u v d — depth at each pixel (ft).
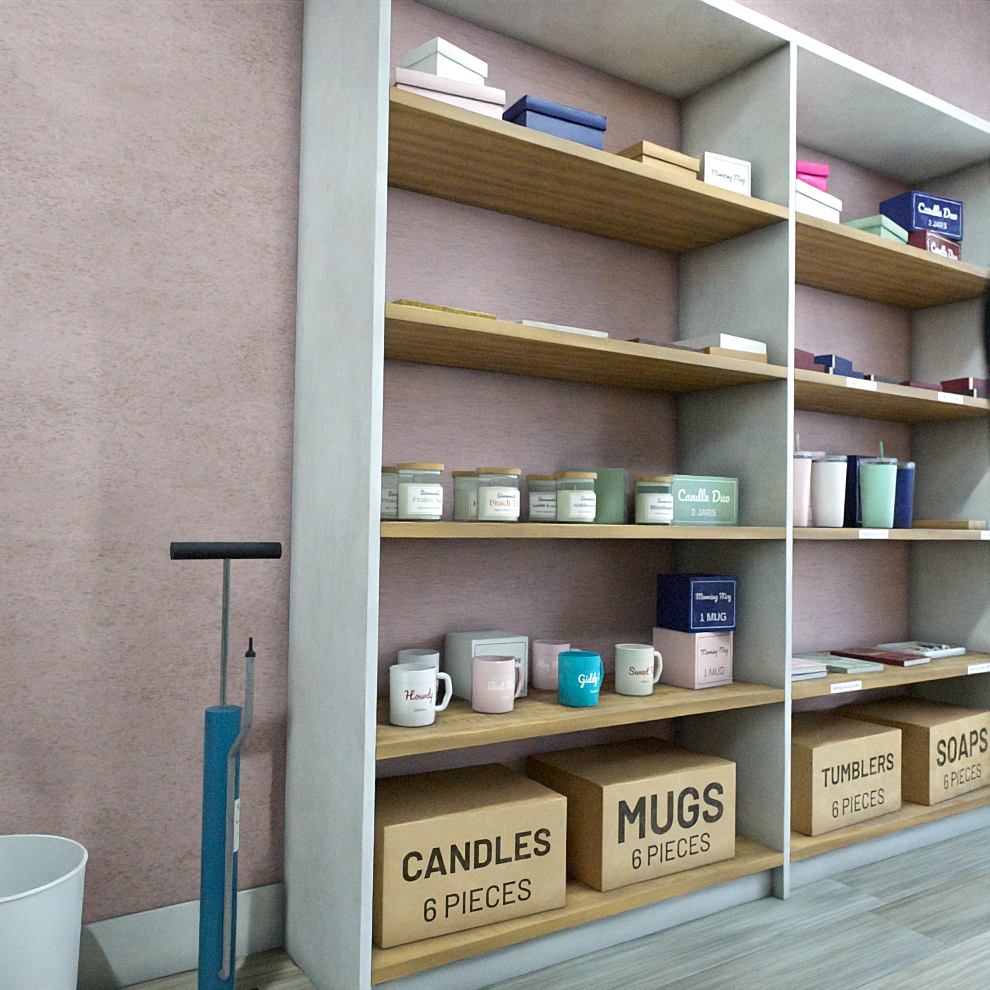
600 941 5.492
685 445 7.198
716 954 5.459
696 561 7.059
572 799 5.827
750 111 6.725
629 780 5.716
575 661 5.582
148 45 5.117
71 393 4.874
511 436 6.393
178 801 5.153
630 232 6.742
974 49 9.864
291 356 5.556
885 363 8.827
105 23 4.993
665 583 6.529
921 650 7.962
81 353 4.904
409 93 4.737
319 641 5.092
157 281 5.127
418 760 5.953
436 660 5.615
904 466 7.728
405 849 4.842
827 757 6.717
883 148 8.218
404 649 5.907
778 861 6.239
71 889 4.107
